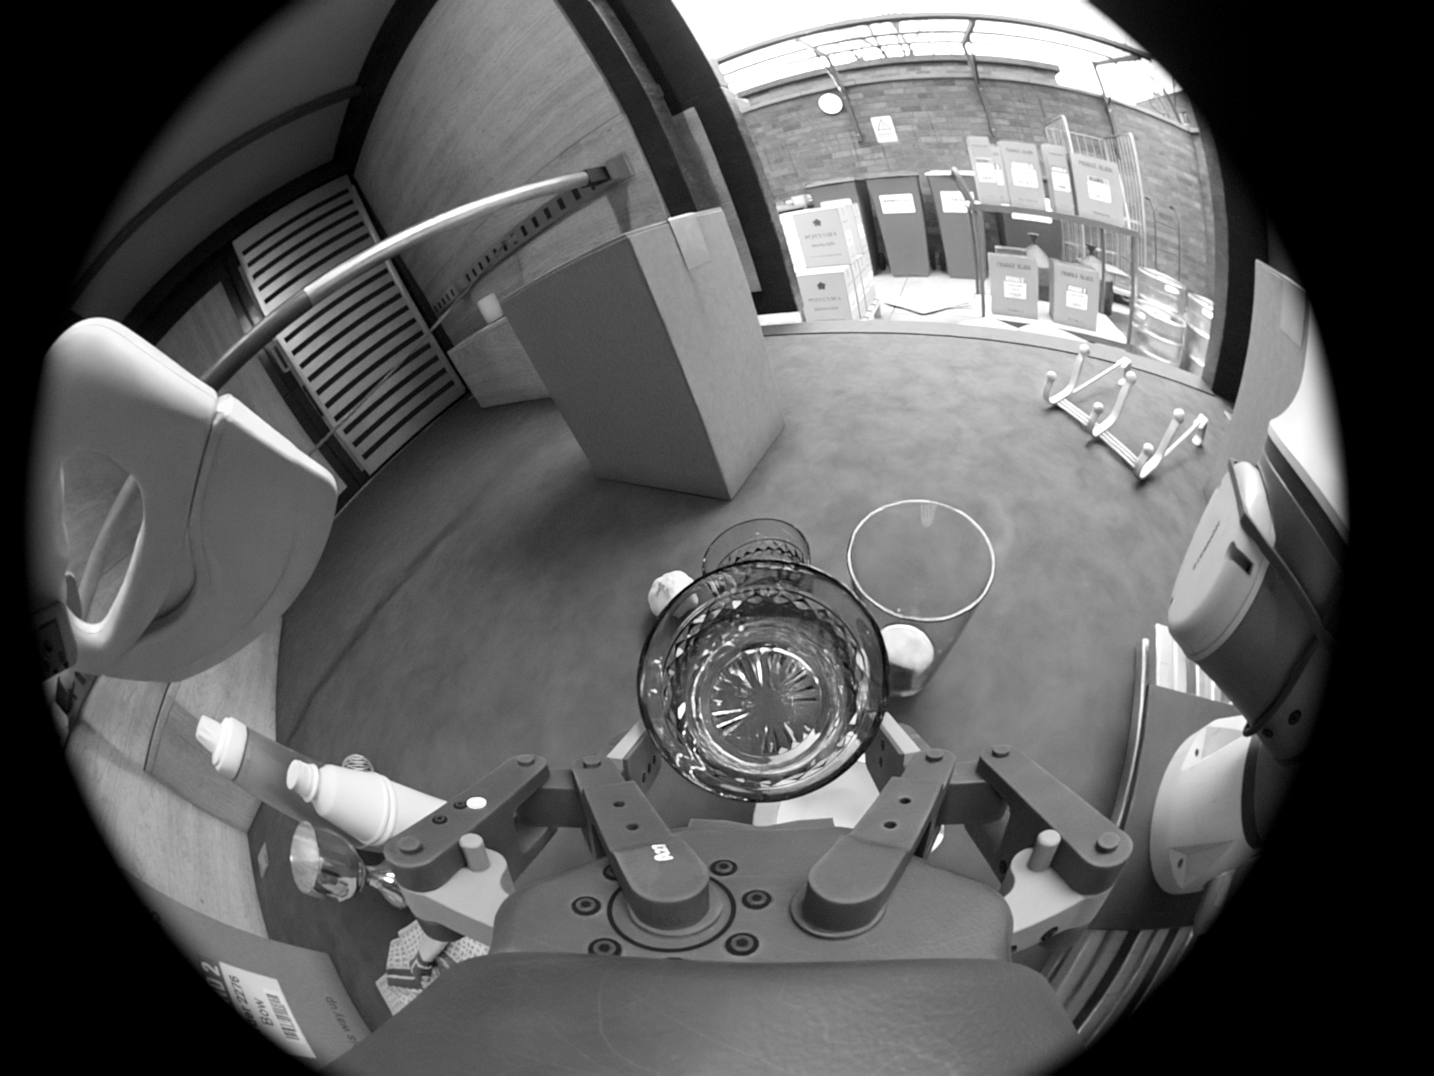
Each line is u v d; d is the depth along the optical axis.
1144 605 0.181
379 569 0.771
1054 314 1.152
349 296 1.244
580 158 0.697
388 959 0.124
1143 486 0.245
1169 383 0.295
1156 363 0.334
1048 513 0.299
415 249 1.284
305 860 0.150
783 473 0.497
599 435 0.550
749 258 0.889
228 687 0.396
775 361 0.766
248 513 0.071
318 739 0.418
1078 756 0.149
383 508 1.125
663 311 0.335
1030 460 0.354
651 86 0.499
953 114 1.527
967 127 1.559
